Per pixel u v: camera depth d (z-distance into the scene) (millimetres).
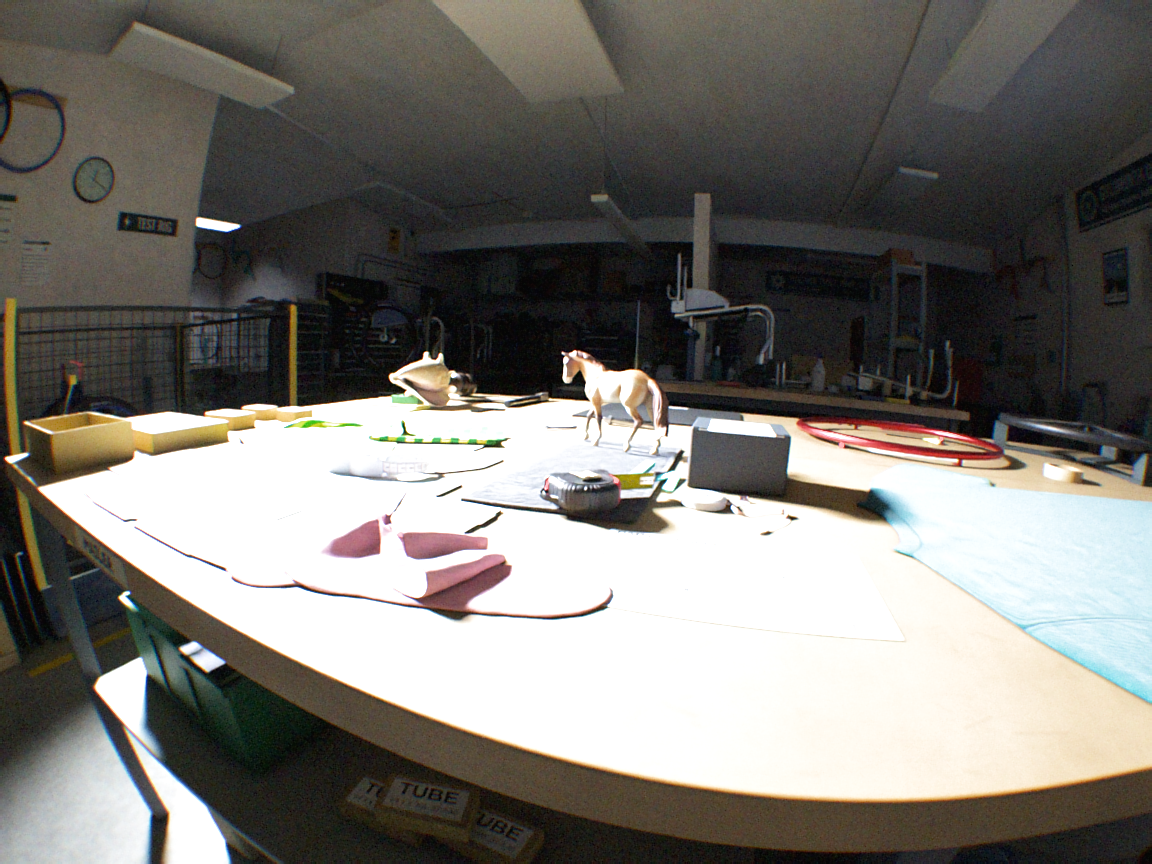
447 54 2698
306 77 2760
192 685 549
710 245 3869
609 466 670
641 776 159
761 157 3790
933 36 1712
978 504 510
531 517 457
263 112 3077
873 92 2493
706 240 3641
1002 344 4229
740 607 292
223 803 455
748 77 2710
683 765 163
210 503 412
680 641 255
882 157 3283
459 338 4544
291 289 5622
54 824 472
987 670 195
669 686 215
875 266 5392
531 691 209
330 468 565
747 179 4255
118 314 2273
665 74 2839
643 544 399
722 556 376
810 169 3811
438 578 288
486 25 1868
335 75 2801
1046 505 497
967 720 162
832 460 803
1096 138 1773
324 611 259
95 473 470
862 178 3667
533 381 5012
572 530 428
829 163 3625
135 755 642
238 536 343
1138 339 1959
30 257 1552
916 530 427
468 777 185
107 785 664
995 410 3553
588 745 175
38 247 1588
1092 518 426
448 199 5348
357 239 5455
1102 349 2431
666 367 3644
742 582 328
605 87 2514
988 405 4583
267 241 5675
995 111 2132
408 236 6325
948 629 245
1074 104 1619
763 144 3567
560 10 1755
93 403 1464
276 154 3919
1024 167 2582
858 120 2879
